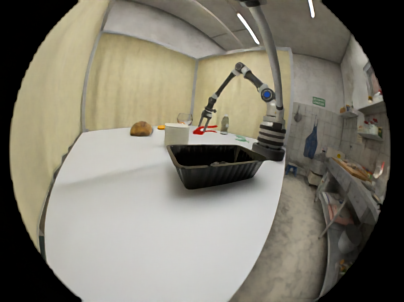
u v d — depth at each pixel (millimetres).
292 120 2315
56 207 74
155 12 1042
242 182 273
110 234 96
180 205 182
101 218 113
